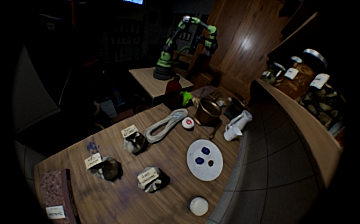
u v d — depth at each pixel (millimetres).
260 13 371
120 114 1274
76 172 141
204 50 1027
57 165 108
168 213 166
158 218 146
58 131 285
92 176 165
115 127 330
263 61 600
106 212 106
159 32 2634
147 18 1939
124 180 206
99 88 847
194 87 1397
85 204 90
